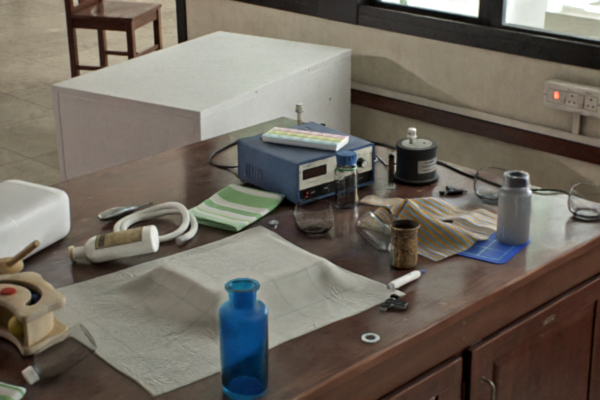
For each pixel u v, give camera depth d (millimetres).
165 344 2226
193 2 5069
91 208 2911
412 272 2491
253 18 4825
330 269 2466
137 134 3739
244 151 3032
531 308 2617
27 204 2598
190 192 3015
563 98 3795
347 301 2398
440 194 2991
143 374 2118
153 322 2313
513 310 2560
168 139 3676
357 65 4479
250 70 4046
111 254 2553
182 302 2355
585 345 2826
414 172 3044
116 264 2585
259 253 2526
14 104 6958
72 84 3873
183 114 3610
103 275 2530
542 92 3915
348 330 2277
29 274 2336
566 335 2740
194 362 2159
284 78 3965
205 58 4211
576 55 3779
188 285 2385
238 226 2756
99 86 3849
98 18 6881
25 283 2305
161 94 3756
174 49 4343
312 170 2899
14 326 2175
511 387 2609
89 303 2398
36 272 2548
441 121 4242
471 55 4081
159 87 3837
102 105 3779
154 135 3702
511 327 2553
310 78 4120
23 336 2185
